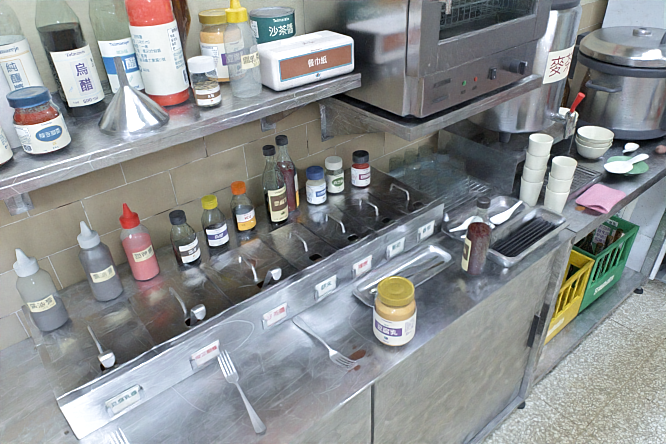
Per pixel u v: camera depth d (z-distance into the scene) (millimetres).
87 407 878
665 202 2159
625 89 1708
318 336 1067
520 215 1364
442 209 1347
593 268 1946
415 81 1004
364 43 1049
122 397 914
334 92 1032
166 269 1147
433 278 1227
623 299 2180
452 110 1092
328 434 975
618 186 1556
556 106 1509
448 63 1006
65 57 831
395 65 1001
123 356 922
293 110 1149
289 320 1127
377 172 1498
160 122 845
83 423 887
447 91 1048
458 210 1430
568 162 1377
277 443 876
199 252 1158
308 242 1199
